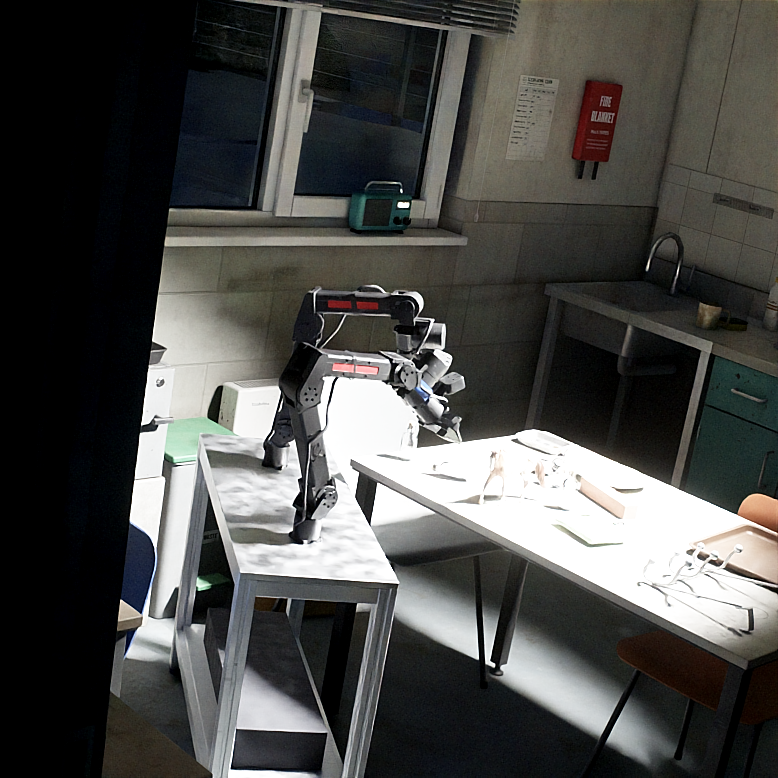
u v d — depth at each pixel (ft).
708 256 18.720
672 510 12.224
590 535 11.088
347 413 13.837
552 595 16.439
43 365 4.127
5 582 4.367
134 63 3.978
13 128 4.200
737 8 18.158
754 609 10.392
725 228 18.507
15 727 4.445
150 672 13.118
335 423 13.753
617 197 18.653
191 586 12.917
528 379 18.535
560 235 18.102
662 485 12.839
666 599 10.307
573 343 18.947
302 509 10.549
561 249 18.198
